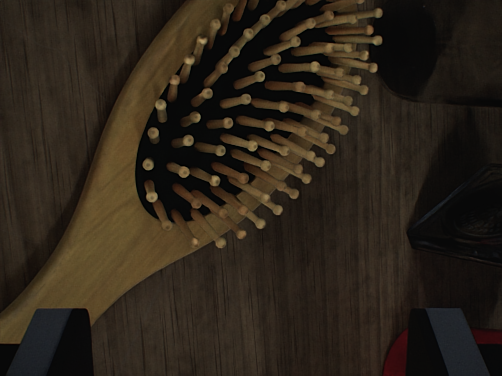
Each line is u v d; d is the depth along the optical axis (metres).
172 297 0.292
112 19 0.270
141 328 0.286
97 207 0.261
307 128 0.286
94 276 0.263
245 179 0.263
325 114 0.287
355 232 0.334
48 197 0.264
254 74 0.263
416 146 0.347
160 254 0.275
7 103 0.254
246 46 0.279
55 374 0.118
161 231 0.274
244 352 0.311
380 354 0.348
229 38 0.278
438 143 0.354
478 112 0.365
